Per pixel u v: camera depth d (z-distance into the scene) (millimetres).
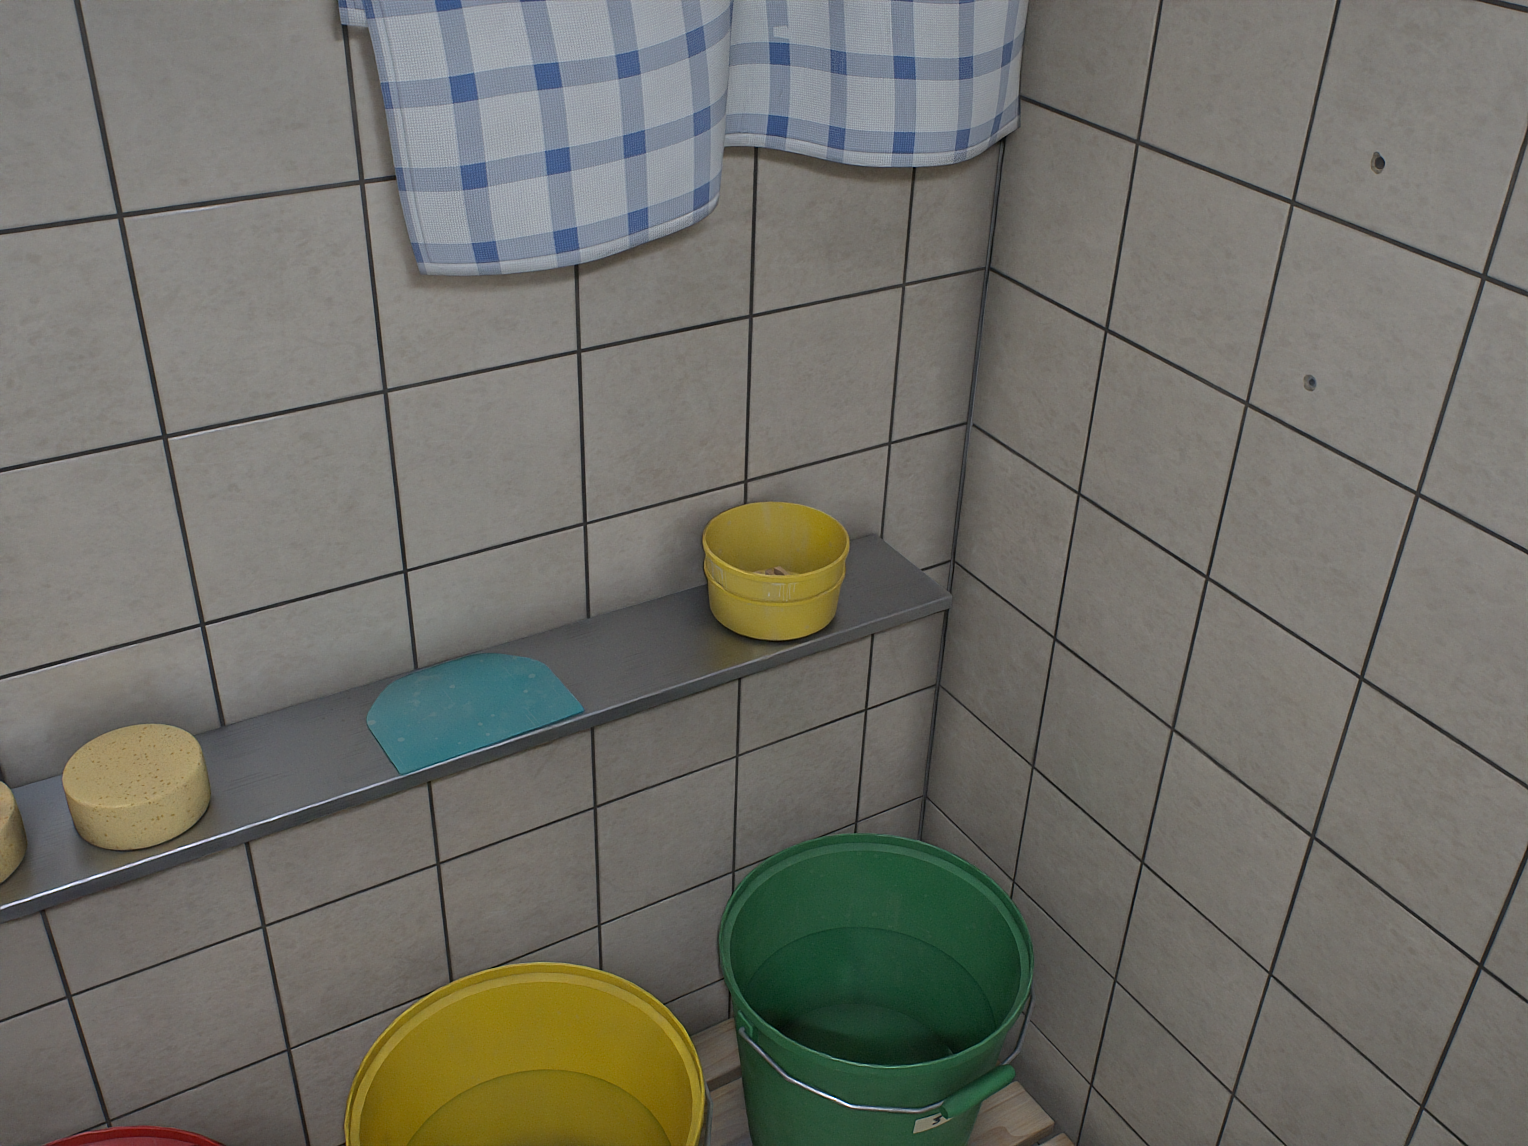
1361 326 998
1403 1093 1145
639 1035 1344
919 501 1416
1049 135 1208
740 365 1226
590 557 1239
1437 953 1080
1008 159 1258
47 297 917
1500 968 1035
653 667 1209
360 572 1129
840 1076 1296
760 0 846
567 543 1219
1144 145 1126
